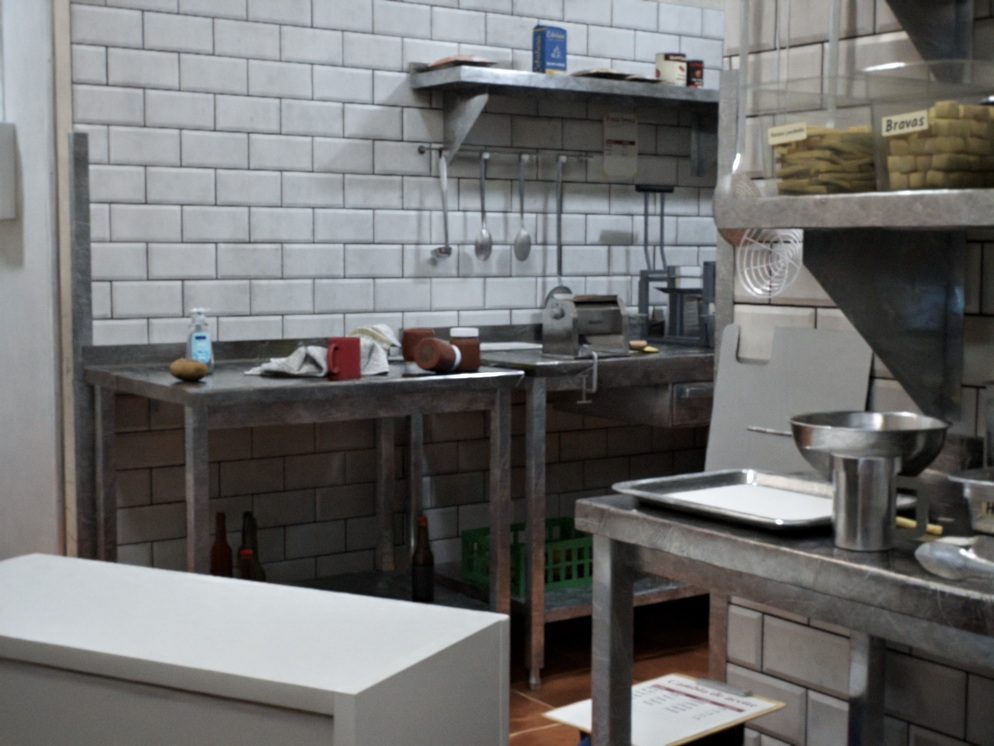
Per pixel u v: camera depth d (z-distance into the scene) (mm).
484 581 4205
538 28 4440
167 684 1521
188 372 3420
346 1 4176
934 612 1391
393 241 4331
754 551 1587
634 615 4719
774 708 2199
